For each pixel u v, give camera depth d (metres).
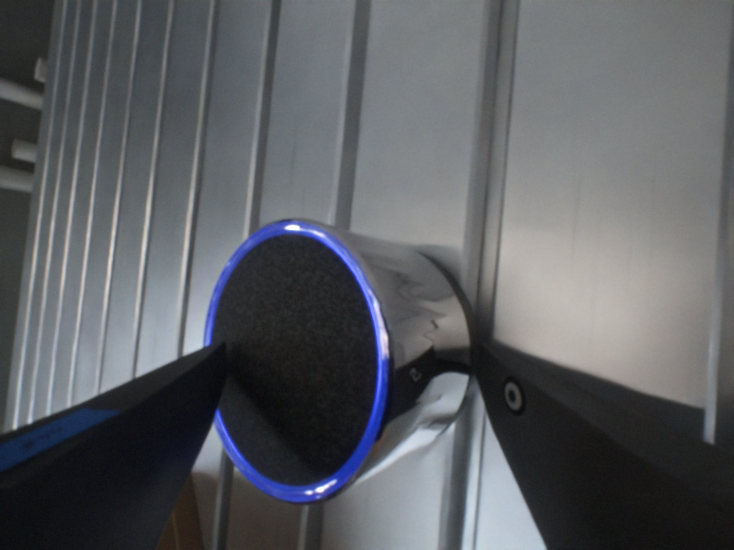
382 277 0.078
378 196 0.134
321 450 0.079
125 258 0.266
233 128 0.195
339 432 0.077
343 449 0.076
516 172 0.106
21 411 0.402
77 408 0.062
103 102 0.323
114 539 0.060
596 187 0.093
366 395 0.074
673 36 0.086
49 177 0.409
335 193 0.149
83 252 0.322
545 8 0.104
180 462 0.078
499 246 0.107
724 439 0.085
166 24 0.256
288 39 0.173
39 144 0.448
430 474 0.114
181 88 0.235
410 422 0.079
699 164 0.082
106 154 0.307
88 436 0.054
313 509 0.148
